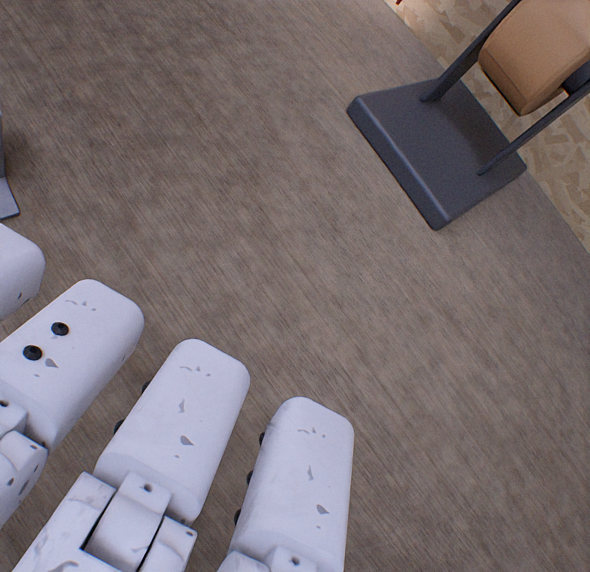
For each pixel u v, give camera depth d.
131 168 0.241
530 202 0.407
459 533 0.238
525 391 0.305
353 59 0.373
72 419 0.060
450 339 0.292
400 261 0.299
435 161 0.331
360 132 0.335
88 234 0.217
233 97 0.294
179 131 0.264
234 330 0.230
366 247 0.291
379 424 0.244
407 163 0.317
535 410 0.302
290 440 0.070
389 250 0.299
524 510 0.264
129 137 0.248
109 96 0.253
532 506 0.268
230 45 0.314
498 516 0.254
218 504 0.194
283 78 0.323
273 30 0.343
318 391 0.237
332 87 0.344
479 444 0.269
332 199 0.295
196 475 0.057
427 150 0.332
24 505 0.162
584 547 0.274
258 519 0.057
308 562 0.056
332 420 0.077
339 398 0.240
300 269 0.262
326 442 0.072
